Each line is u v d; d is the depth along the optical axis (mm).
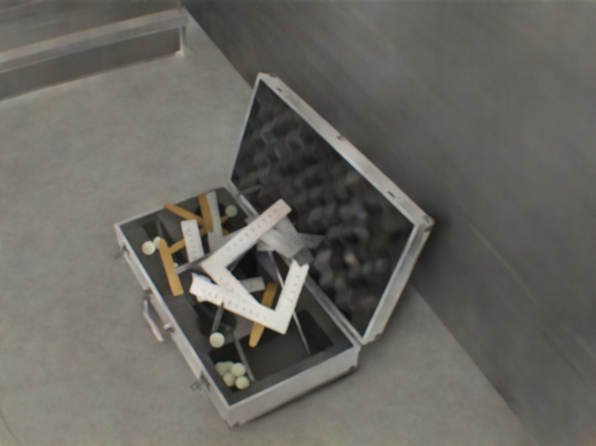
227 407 963
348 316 1083
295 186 1153
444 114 984
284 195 1187
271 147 1205
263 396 986
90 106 1597
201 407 1027
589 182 757
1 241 1265
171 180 1407
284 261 1175
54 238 1276
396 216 979
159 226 1230
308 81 1363
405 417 1023
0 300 1159
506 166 890
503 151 887
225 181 1409
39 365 1065
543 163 821
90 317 1143
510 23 797
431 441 993
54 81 1646
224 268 1112
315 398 1046
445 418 1022
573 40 713
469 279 1048
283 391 1011
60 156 1457
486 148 918
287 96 1152
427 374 1082
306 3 1269
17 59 1541
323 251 1122
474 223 995
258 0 1468
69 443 966
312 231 1147
